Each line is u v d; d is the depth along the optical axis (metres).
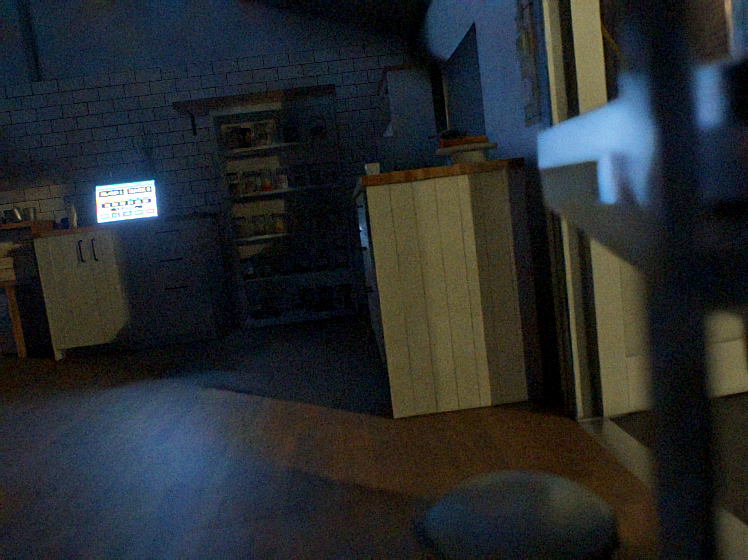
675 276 0.268
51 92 4.614
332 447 2.066
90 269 4.198
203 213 4.318
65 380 3.600
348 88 4.728
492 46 2.696
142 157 4.700
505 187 2.194
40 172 4.673
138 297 4.238
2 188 4.669
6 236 4.710
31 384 3.602
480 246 2.212
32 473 2.156
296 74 4.694
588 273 1.983
